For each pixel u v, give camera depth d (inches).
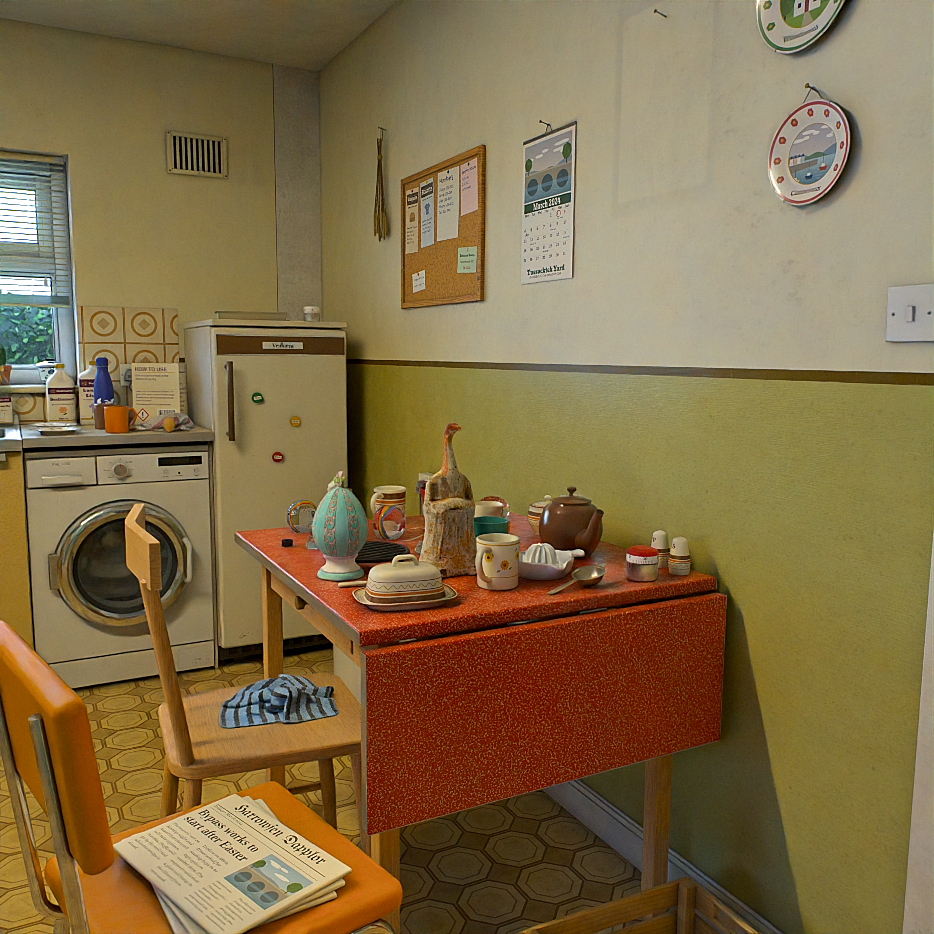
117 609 117.94
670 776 69.33
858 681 57.07
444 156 105.84
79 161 129.91
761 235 62.34
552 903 73.24
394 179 119.58
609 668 60.97
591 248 80.40
